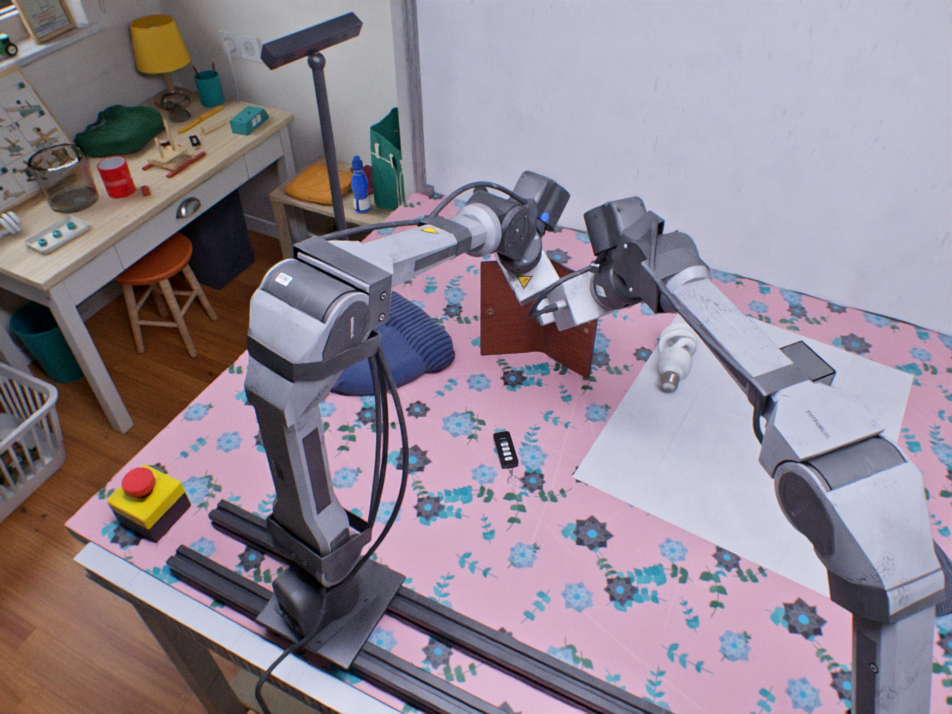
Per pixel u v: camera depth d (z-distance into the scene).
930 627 0.516
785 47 1.081
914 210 1.144
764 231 1.286
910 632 0.510
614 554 0.939
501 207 0.784
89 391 2.397
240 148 2.319
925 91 1.030
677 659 0.839
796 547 0.945
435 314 1.279
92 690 1.695
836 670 0.828
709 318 0.637
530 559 0.933
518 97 1.337
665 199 1.334
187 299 2.743
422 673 0.797
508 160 1.435
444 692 0.783
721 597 0.895
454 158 1.488
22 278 1.847
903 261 1.205
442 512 0.984
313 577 0.776
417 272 0.681
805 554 0.937
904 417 1.108
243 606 0.859
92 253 1.928
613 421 1.102
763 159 1.204
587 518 0.978
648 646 0.850
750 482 1.020
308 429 0.634
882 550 0.502
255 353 0.601
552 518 0.978
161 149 2.186
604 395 1.141
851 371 1.180
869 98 1.073
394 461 1.046
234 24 2.431
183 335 2.450
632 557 0.935
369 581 0.870
